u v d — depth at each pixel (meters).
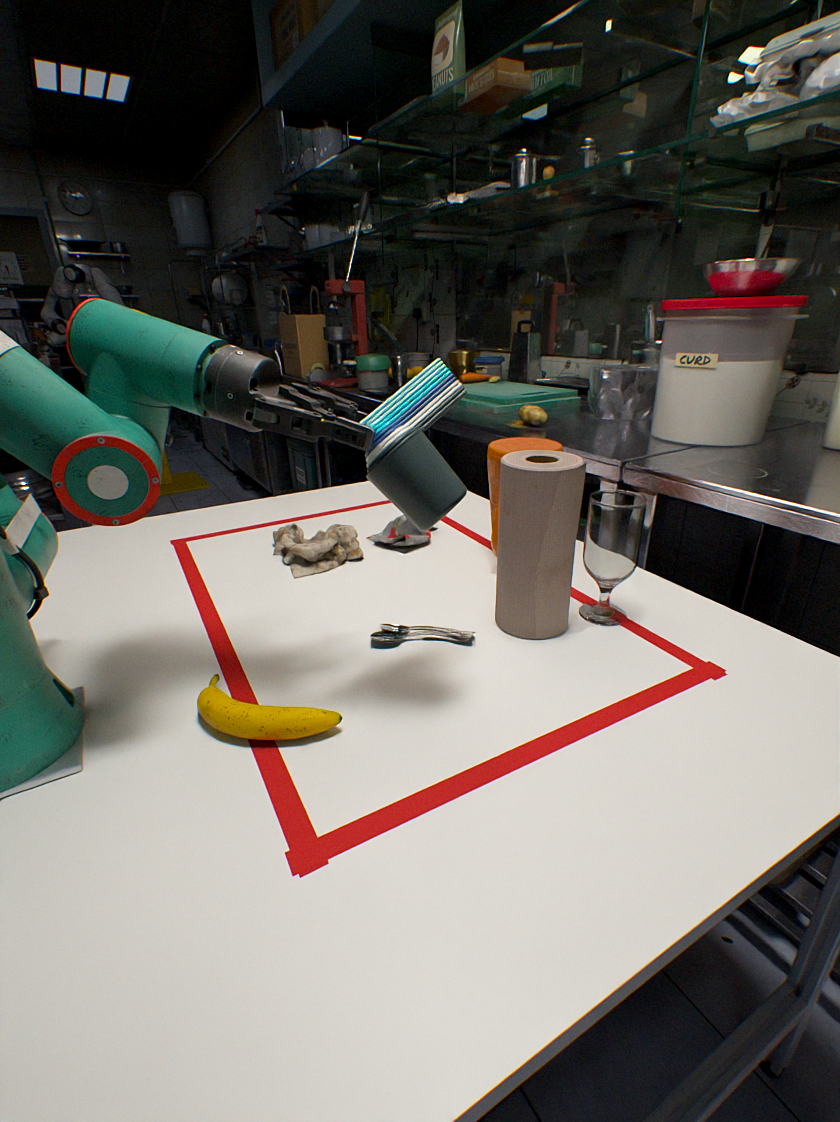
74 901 0.415
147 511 0.486
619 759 0.534
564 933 0.386
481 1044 0.329
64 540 1.093
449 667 0.677
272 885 0.422
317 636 0.748
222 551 1.028
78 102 4.192
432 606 0.819
